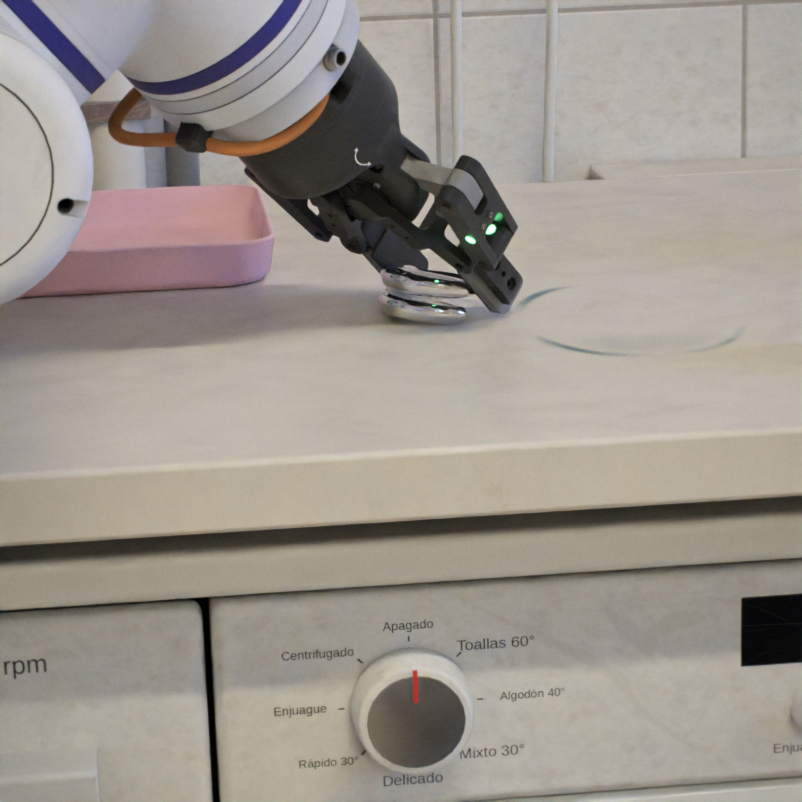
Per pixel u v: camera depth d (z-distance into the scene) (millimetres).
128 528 922
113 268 1200
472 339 1094
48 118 781
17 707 988
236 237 1325
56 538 920
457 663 1004
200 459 923
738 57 1528
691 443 938
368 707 984
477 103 1517
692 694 1020
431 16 1499
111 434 960
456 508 934
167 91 987
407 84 1509
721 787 1040
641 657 1013
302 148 1027
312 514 928
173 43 960
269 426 964
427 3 1497
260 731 1003
